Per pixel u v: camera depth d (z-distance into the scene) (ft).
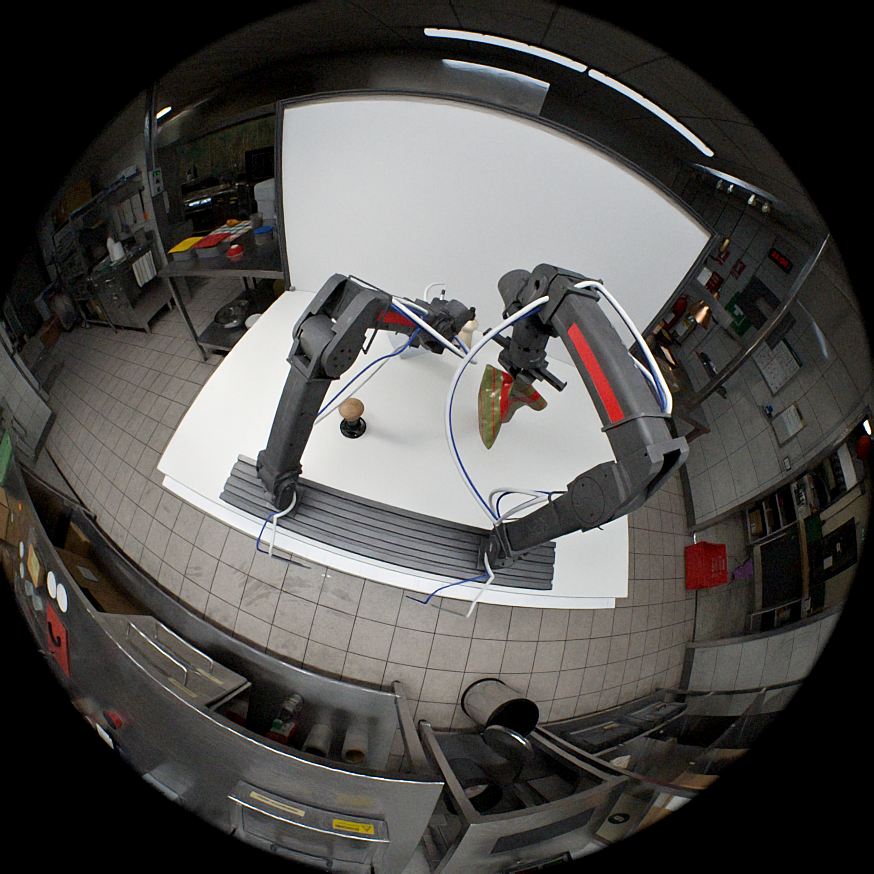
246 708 1.472
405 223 2.310
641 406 0.675
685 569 5.032
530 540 1.251
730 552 5.541
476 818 0.612
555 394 3.011
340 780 0.741
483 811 1.093
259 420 2.185
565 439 2.704
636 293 2.251
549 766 2.128
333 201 2.135
